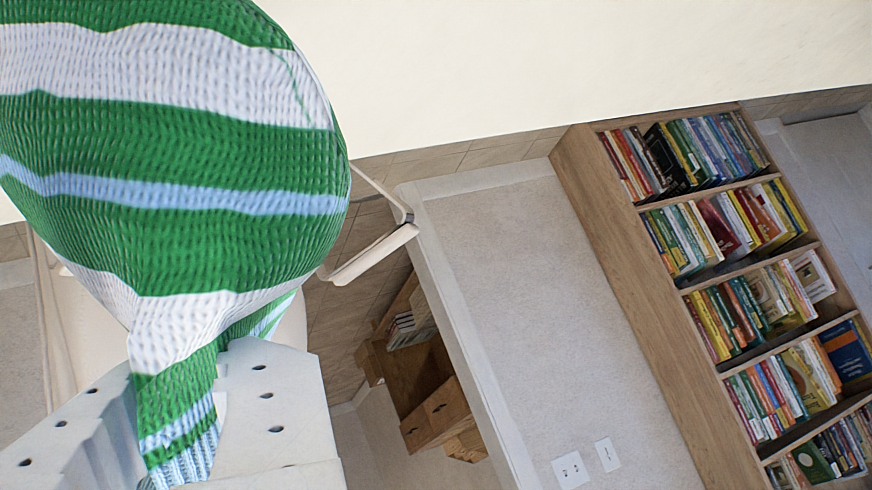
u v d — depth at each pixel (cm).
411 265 342.8
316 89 11.1
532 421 231.1
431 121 40.9
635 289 252.8
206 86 10.0
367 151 41.2
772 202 276.4
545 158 285.0
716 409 226.2
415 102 38.4
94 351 94.8
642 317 252.3
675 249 247.2
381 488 571.0
